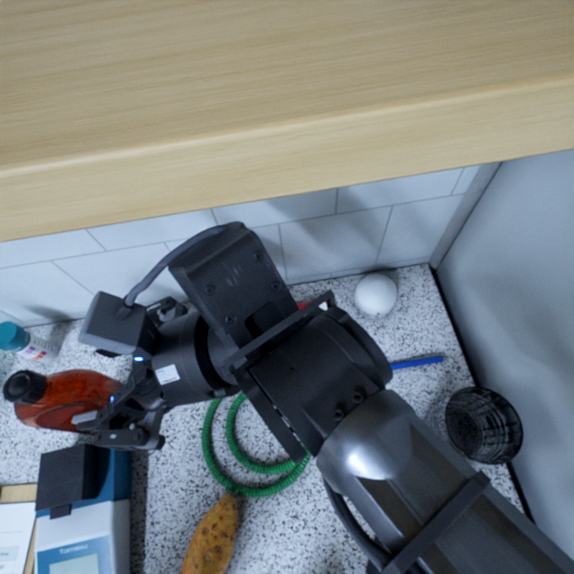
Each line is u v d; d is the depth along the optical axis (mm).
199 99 77
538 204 360
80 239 422
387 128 75
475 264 495
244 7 93
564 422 372
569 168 316
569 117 79
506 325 446
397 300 569
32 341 521
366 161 82
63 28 96
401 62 77
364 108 71
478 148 84
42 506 398
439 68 75
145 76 82
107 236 424
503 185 409
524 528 125
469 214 495
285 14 90
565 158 319
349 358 175
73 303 552
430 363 512
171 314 337
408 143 79
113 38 91
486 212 450
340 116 71
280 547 430
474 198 464
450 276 576
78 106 79
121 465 459
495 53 76
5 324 497
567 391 361
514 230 403
